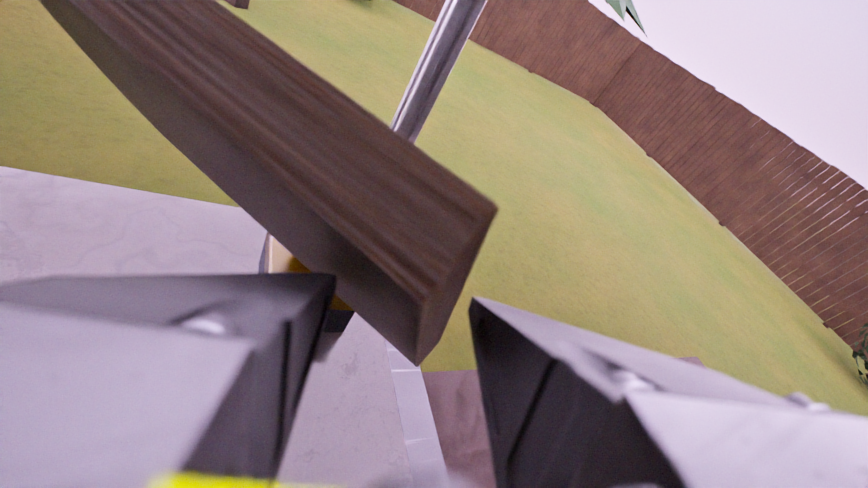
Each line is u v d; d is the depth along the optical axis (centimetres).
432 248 6.2
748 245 675.7
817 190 602.2
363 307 11.3
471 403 128.2
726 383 5.5
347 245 6.6
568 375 5.1
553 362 5.5
